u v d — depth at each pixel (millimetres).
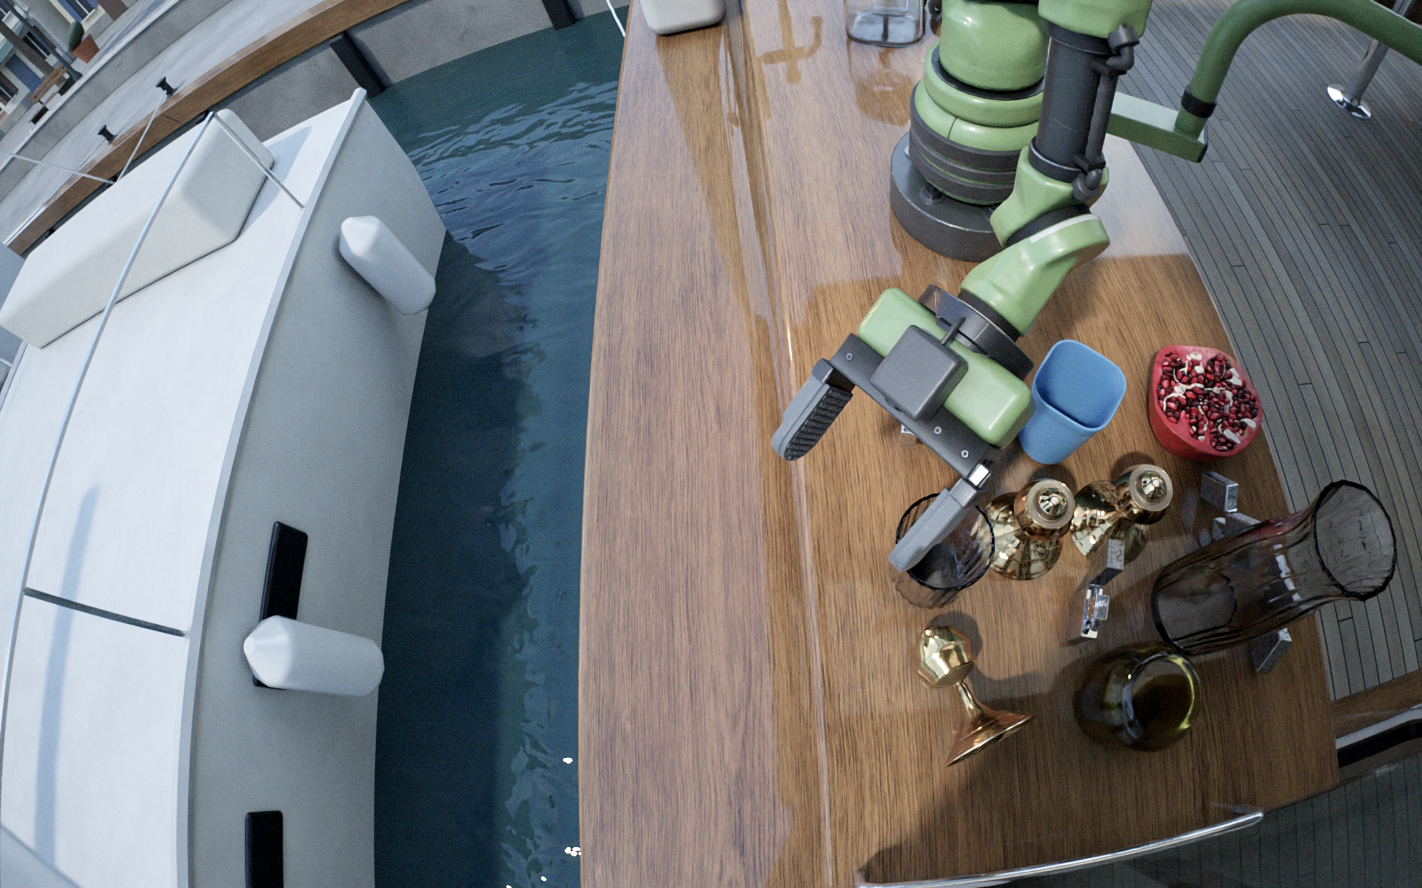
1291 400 1223
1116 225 556
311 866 1724
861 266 596
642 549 594
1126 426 479
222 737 1511
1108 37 182
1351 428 1150
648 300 709
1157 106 431
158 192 1981
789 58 755
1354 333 1232
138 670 1512
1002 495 480
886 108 681
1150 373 491
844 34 759
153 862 1235
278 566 1887
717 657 540
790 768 490
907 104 677
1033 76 415
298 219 2131
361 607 2400
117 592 1667
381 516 2649
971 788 403
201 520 1675
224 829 1411
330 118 2527
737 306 679
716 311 683
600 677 553
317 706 1979
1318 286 1309
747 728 510
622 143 836
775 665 527
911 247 593
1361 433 1137
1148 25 1843
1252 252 1396
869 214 620
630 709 536
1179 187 1527
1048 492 390
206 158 2062
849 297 584
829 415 358
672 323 688
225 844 1395
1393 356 1175
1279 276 1350
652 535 597
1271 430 1212
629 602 576
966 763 411
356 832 2067
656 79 888
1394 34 218
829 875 399
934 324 295
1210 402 420
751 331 663
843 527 501
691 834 482
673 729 522
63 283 2233
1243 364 1290
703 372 655
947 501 295
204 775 1402
